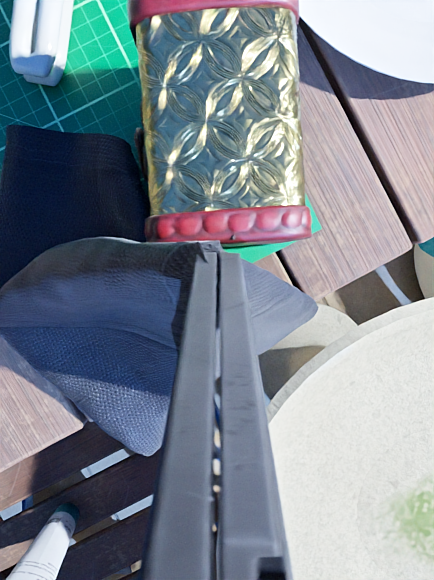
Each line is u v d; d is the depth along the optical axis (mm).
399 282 993
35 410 258
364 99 246
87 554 545
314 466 391
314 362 336
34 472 536
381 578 415
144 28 171
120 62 241
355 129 254
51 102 242
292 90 173
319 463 392
